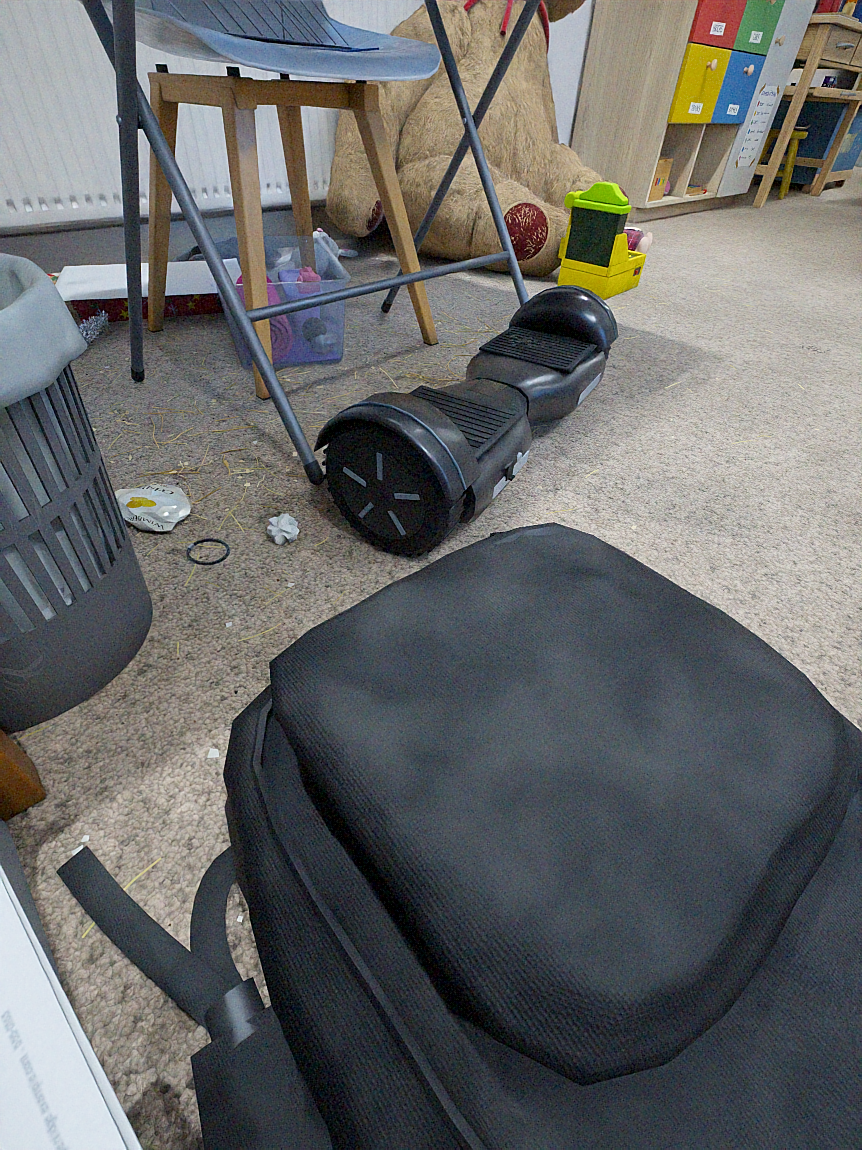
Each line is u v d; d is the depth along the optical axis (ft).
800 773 0.708
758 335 4.157
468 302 4.494
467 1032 0.642
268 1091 0.909
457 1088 0.610
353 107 2.864
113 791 1.326
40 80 3.727
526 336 2.816
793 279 5.556
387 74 2.552
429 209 3.454
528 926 0.576
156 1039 0.989
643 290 4.999
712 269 5.743
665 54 6.527
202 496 2.270
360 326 3.941
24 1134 0.413
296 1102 0.900
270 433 2.697
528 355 2.615
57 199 4.117
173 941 1.087
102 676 1.520
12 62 3.599
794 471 2.626
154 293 3.485
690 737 0.746
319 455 2.557
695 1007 0.552
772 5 7.000
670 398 3.210
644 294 4.898
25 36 3.579
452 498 1.693
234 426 2.736
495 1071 0.613
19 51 3.599
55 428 1.226
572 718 0.761
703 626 0.914
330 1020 0.679
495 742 0.737
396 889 0.634
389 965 0.687
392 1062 0.641
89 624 1.408
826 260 6.319
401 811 0.675
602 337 2.774
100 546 1.381
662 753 0.727
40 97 3.773
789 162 9.997
